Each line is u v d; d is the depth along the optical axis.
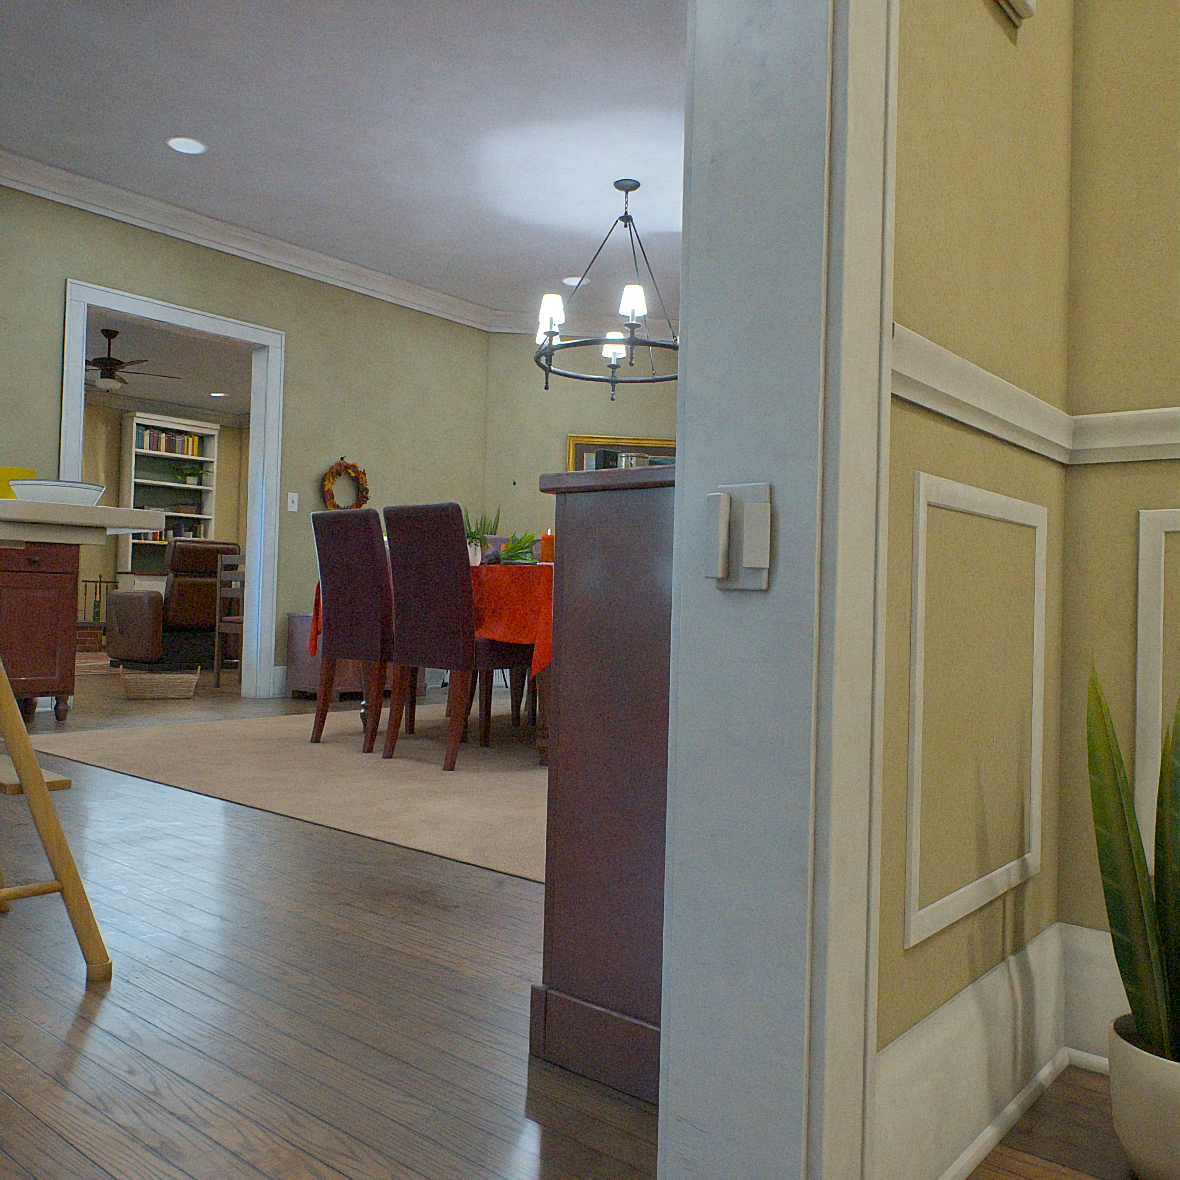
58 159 5.165
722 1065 0.990
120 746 4.195
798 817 0.948
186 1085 1.353
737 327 1.006
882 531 1.009
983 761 1.292
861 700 0.988
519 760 4.116
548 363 5.014
